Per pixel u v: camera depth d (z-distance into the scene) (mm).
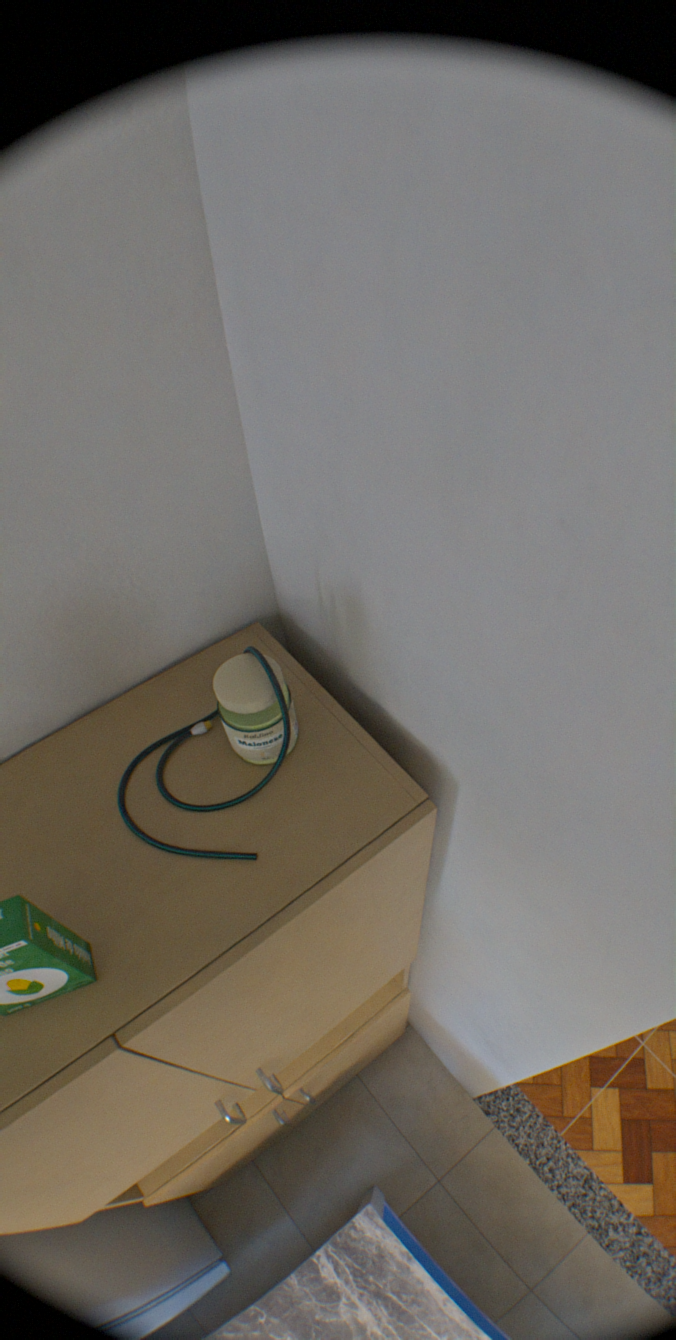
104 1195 853
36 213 382
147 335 503
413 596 535
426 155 278
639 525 311
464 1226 1723
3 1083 478
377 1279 1120
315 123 317
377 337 390
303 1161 1846
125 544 627
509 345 312
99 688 727
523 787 560
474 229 286
